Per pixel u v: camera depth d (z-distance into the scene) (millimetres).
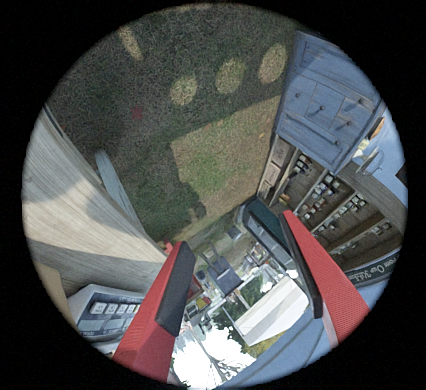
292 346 2511
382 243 1614
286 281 6765
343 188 1794
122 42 582
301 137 1514
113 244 261
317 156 1467
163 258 422
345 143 1194
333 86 1045
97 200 188
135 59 666
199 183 1648
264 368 2339
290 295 3985
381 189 1360
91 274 276
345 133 1156
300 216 2496
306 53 1062
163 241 1938
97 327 290
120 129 840
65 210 168
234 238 3326
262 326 3639
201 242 2902
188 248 70
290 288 6362
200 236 2675
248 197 2804
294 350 2468
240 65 1008
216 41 815
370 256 1651
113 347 369
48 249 182
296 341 2552
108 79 656
